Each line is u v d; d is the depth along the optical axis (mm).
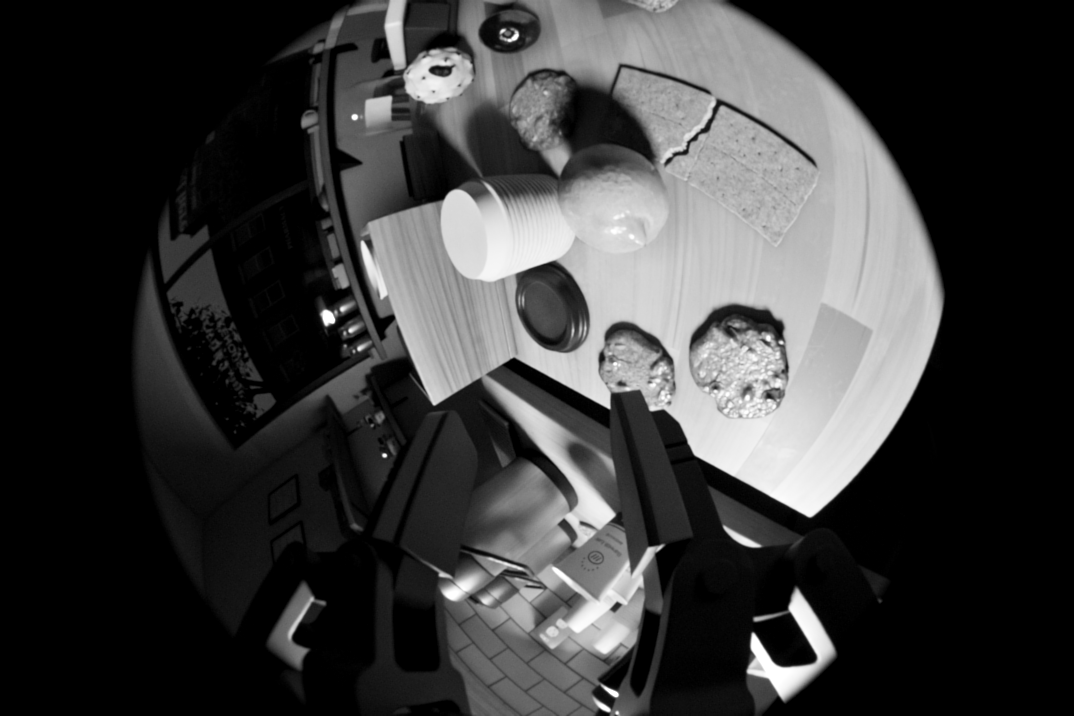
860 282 51
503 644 458
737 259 111
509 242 152
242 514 640
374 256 260
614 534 307
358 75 479
